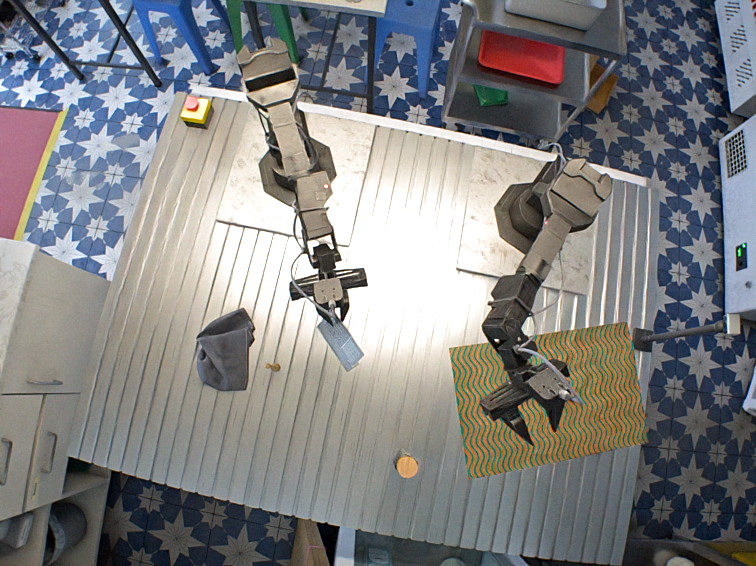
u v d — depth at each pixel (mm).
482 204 1199
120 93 2236
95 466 1768
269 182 1180
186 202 1188
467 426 1097
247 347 1105
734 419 2008
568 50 1849
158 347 1108
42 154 2148
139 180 2140
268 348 1119
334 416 1092
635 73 2384
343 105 2258
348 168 1205
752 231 1980
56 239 2065
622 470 1087
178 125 1233
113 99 2228
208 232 1173
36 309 1203
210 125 1236
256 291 1147
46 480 1321
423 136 1251
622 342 1153
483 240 1179
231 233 1175
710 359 2065
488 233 1183
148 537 1814
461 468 1078
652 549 1698
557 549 1043
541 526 1065
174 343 1112
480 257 1169
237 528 1841
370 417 1095
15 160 2137
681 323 2096
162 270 1148
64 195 2112
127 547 1799
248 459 1064
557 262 1175
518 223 1142
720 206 2237
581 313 1166
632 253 1219
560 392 575
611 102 2332
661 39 2450
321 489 1056
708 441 1982
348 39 2344
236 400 1091
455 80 1811
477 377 1122
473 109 2113
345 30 2355
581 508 1066
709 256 2174
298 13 2370
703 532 1892
